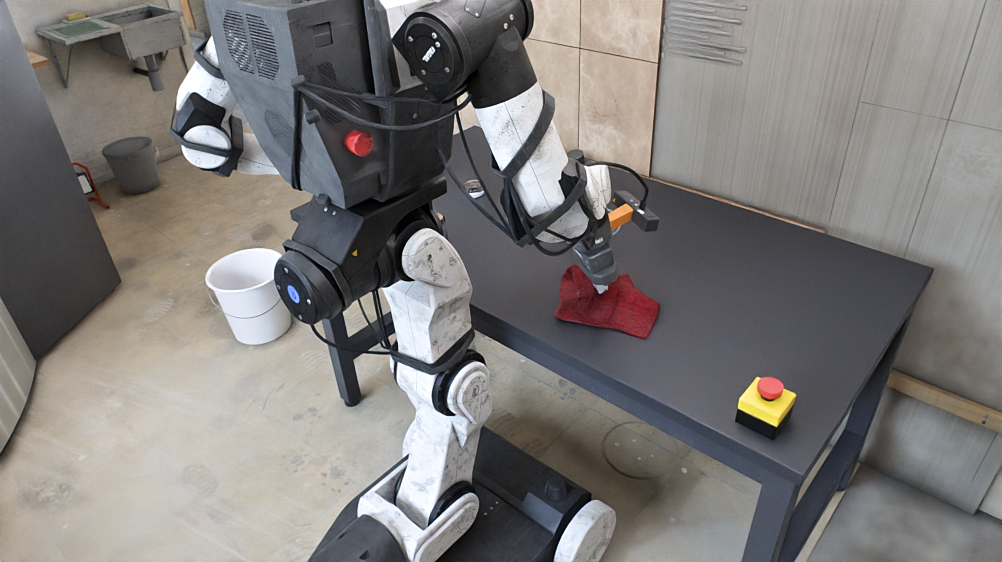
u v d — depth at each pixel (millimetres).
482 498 1691
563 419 2128
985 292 1510
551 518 1603
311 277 1015
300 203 3413
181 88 1126
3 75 2231
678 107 1825
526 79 847
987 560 1666
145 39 3270
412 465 1515
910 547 1711
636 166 1991
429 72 812
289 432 2137
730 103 1721
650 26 1759
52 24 3273
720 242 1600
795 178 1695
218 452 2080
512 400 2207
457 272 1203
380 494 1540
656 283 1477
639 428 2082
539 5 1962
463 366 1337
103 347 2533
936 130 1432
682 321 1365
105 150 3536
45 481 2012
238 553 1785
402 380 1384
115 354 2495
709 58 1700
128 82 3635
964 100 1372
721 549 1729
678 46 1742
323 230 1057
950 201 1476
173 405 2259
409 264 1108
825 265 1502
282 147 982
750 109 1692
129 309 2728
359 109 907
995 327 1529
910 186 1519
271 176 3691
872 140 1530
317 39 825
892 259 1508
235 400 2266
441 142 1032
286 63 824
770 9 1551
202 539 1825
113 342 2555
